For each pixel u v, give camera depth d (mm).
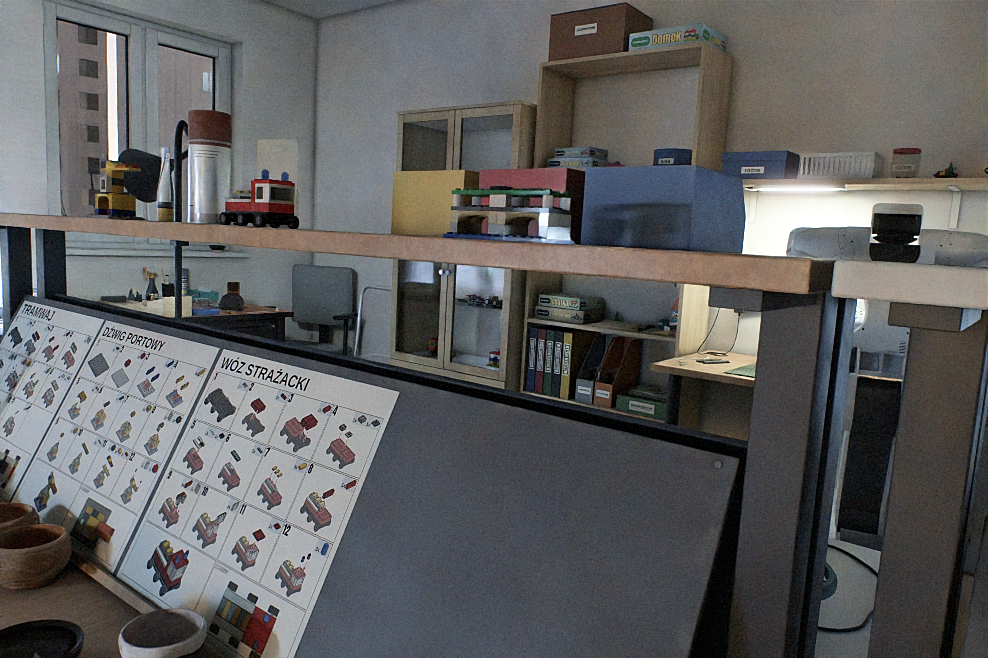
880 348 1966
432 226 775
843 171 2668
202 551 799
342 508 716
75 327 1188
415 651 608
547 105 3389
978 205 2596
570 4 3570
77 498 976
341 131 4680
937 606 439
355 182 4632
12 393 1211
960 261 1911
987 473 2636
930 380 433
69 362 1148
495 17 3858
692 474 545
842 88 2843
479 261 488
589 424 609
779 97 2992
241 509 794
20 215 978
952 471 429
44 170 3597
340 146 4696
